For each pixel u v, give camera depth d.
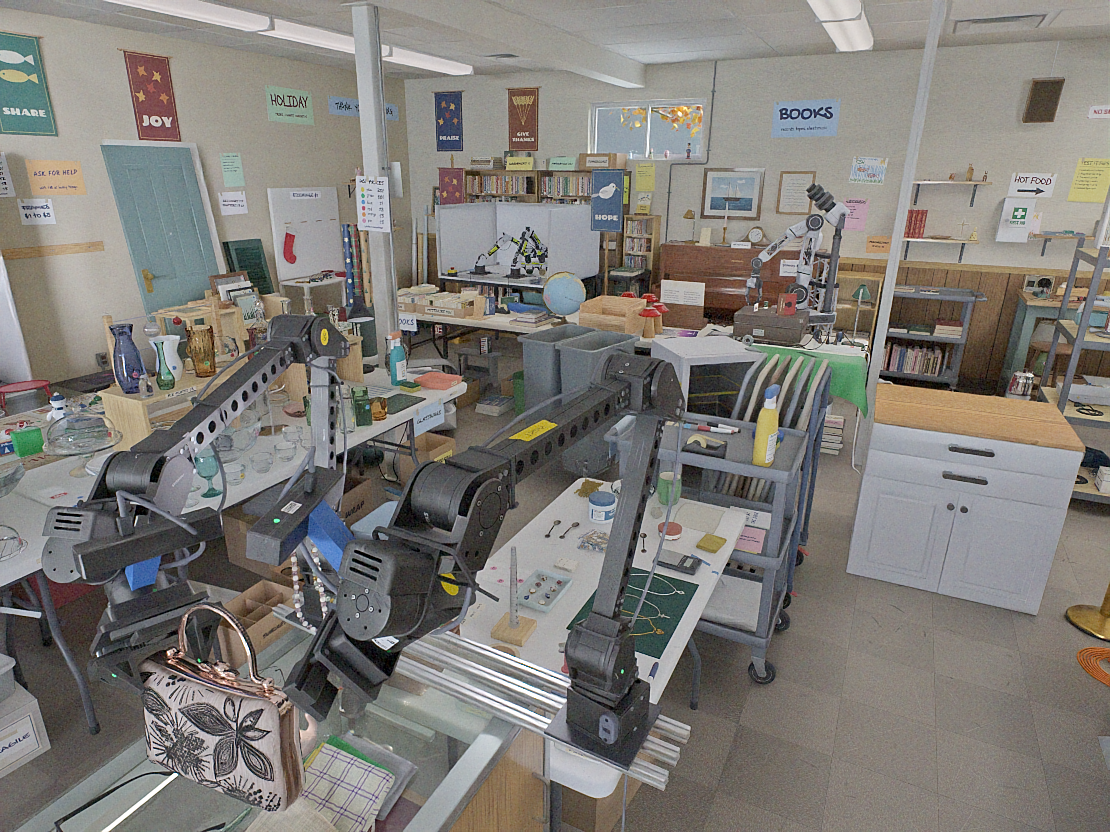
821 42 5.345
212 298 3.133
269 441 2.827
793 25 4.739
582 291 4.832
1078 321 3.946
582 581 1.883
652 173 6.864
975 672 2.638
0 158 4.516
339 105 7.026
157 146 5.390
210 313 5.192
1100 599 3.099
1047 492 2.822
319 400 1.203
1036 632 2.872
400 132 7.908
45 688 2.515
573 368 3.844
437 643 1.291
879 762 2.231
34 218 4.745
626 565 0.984
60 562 0.686
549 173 7.262
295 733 0.682
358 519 3.698
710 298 6.347
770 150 6.318
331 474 0.644
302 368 3.225
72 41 4.781
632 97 6.738
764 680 2.556
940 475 2.978
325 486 0.623
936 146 5.737
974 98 5.529
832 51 5.733
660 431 1.002
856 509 3.429
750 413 2.792
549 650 1.612
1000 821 2.032
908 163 3.885
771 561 2.373
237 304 5.643
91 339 5.215
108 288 5.267
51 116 4.726
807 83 6.027
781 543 2.518
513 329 4.990
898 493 3.080
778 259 6.219
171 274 5.496
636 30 4.955
